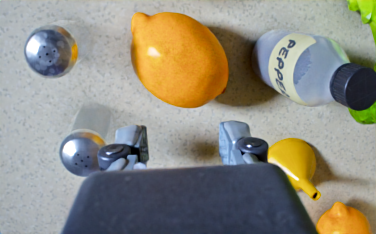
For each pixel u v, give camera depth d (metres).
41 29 0.218
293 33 0.300
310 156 0.396
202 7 0.325
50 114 0.317
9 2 0.274
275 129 0.391
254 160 0.124
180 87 0.276
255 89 0.368
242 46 0.349
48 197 0.343
